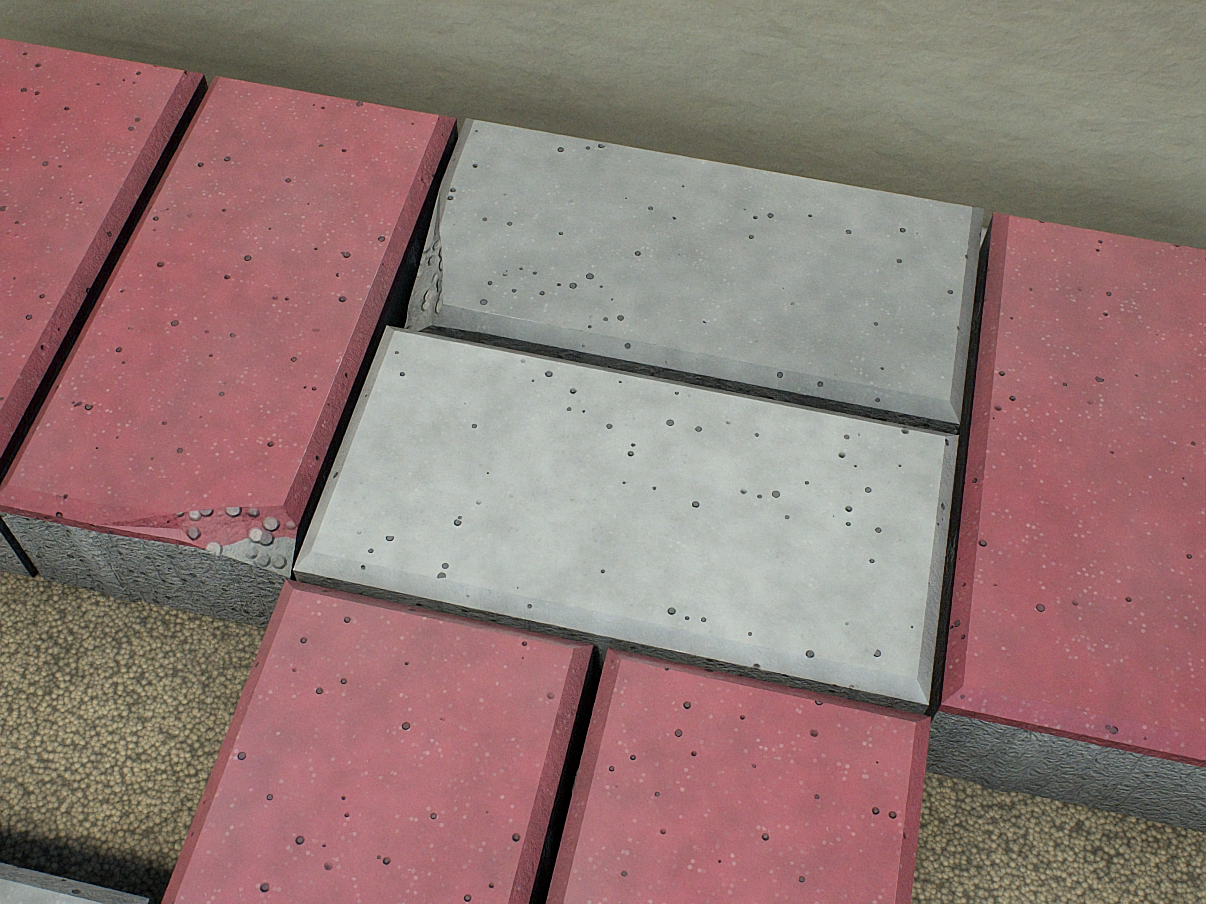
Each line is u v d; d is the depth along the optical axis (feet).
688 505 1.493
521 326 1.620
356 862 1.291
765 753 1.351
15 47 1.839
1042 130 1.822
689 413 1.554
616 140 2.006
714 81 1.875
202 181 1.722
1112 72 1.724
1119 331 1.621
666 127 1.963
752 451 1.529
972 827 1.516
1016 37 1.713
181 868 1.293
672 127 1.961
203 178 1.724
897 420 1.591
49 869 1.480
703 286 1.647
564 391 1.567
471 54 1.931
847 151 1.926
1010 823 1.519
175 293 1.631
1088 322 1.627
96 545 1.525
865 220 1.704
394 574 1.450
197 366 1.578
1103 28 1.675
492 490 1.499
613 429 1.541
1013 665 1.402
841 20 1.749
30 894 1.272
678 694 1.381
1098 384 1.582
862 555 1.464
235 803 1.318
